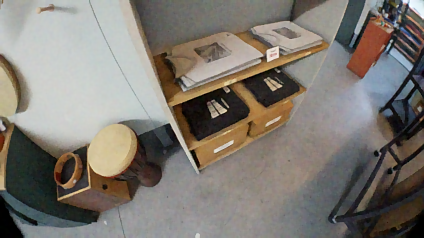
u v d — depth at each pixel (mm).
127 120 797
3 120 292
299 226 740
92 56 489
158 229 772
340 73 1846
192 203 906
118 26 475
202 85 474
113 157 583
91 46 464
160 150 1189
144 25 524
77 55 451
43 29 309
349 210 600
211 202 910
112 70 572
